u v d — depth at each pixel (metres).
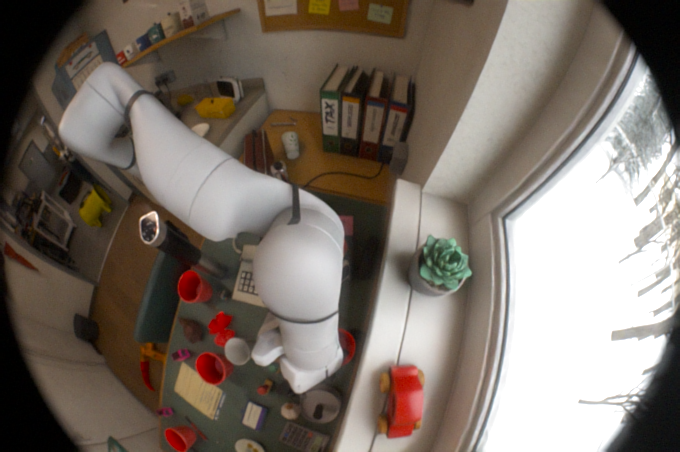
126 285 1.271
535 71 0.128
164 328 0.564
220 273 0.629
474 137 0.257
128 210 1.618
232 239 0.734
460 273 0.255
